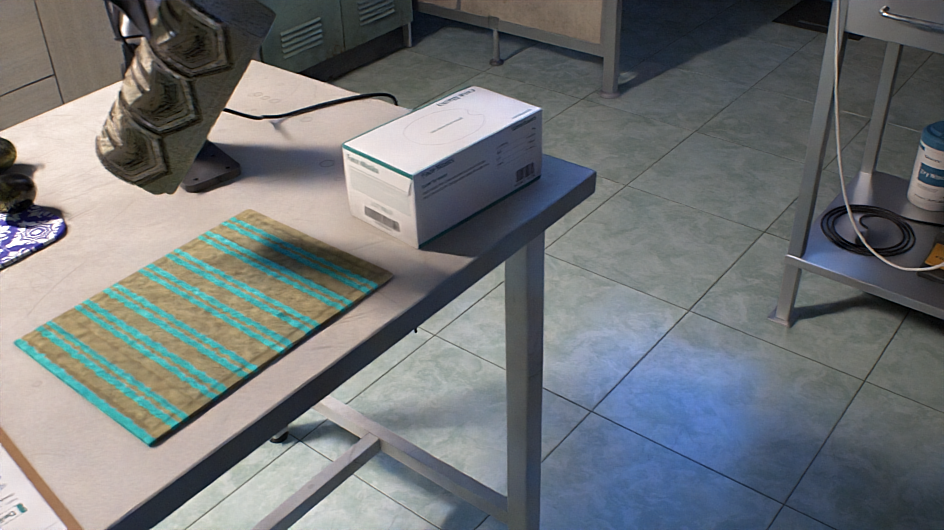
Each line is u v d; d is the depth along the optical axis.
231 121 1.190
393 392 1.881
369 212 0.962
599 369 1.913
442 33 3.510
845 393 1.820
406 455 1.482
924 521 1.550
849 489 1.619
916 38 1.540
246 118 1.195
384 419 1.818
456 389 1.881
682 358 1.930
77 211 1.019
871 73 3.083
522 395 1.204
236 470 1.719
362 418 1.550
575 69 3.181
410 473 1.699
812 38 3.353
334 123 1.171
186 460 0.703
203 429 0.730
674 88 3.026
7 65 2.186
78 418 0.745
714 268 2.188
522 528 1.356
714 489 1.636
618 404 1.825
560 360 1.941
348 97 1.222
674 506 1.609
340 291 0.869
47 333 0.833
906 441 1.706
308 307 0.851
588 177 1.036
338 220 0.980
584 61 3.236
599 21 2.879
